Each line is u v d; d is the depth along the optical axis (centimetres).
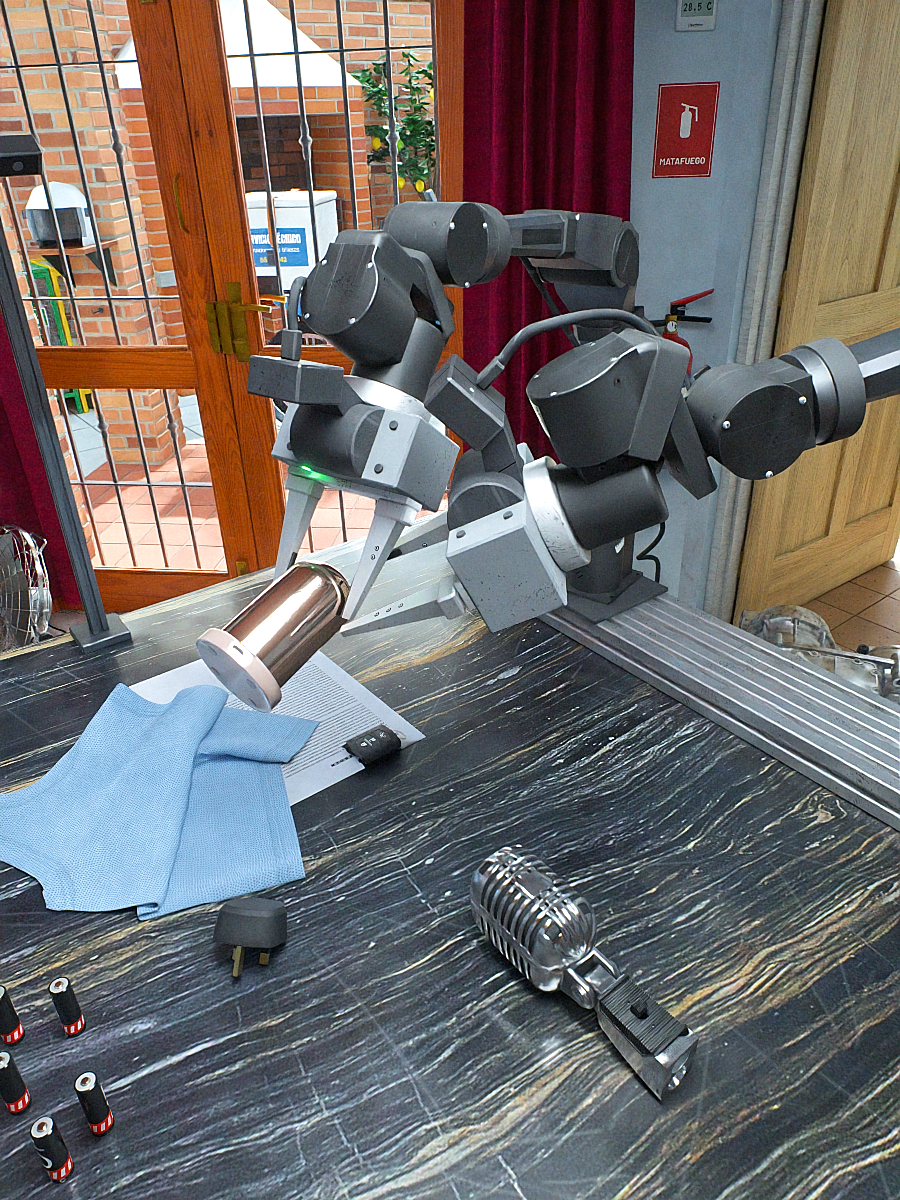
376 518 58.2
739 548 257.7
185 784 81.3
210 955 66.4
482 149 205.1
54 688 99.2
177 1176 52.5
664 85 200.6
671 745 86.6
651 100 202.5
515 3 192.0
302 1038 60.2
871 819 76.7
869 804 76.9
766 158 202.3
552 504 49.3
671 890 70.5
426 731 89.9
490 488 49.1
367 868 73.7
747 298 217.9
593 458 47.4
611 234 76.8
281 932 65.1
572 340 84.2
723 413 47.3
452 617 50.4
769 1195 50.5
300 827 78.2
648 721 90.1
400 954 66.0
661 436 47.5
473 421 47.6
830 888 70.1
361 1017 61.4
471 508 50.0
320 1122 55.0
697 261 218.3
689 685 90.7
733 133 203.1
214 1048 59.7
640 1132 53.9
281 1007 62.3
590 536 50.5
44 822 79.6
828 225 216.3
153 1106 56.3
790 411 47.4
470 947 66.3
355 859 74.6
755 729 85.8
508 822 77.9
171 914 70.0
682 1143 53.2
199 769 85.2
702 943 65.9
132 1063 59.0
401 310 54.8
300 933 68.0
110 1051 59.8
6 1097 55.0
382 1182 51.8
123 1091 57.3
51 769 86.3
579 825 77.3
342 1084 57.2
